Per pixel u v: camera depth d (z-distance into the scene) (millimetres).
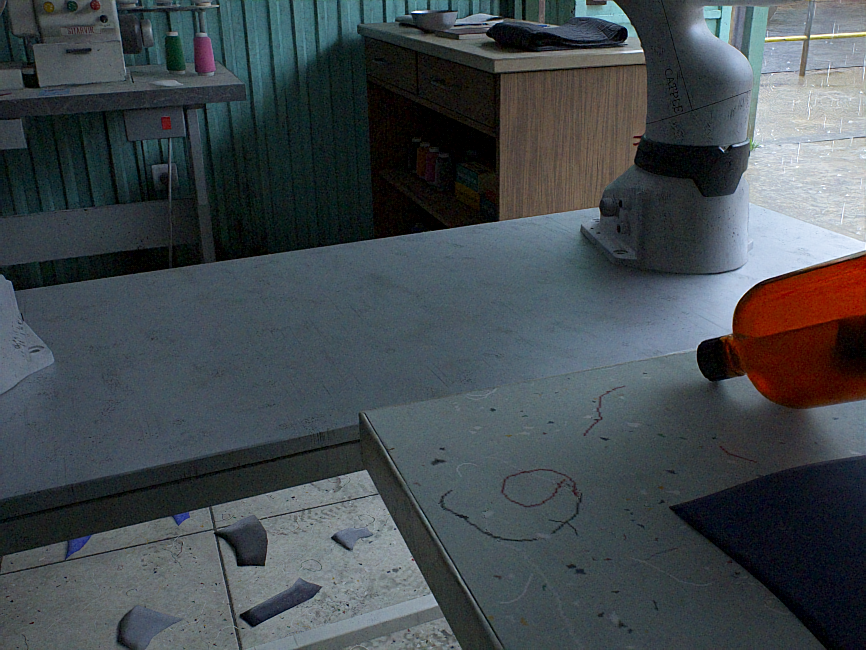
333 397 732
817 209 3858
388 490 579
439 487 542
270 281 992
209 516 1815
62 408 723
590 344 819
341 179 3014
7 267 2743
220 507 1844
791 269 995
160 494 650
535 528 502
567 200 2032
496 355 801
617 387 660
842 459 560
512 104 1901
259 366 789
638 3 930
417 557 533
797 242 1083
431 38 2291
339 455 699
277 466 680
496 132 1928
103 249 2583
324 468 697
